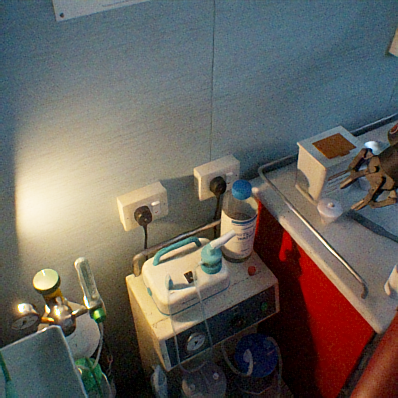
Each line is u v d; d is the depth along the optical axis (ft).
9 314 2.853
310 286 3.800
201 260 3.619
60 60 2.573
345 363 3.738
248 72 3.330
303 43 3.418
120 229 3.731
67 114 2.813
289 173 4.054
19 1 2.277
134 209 3.481
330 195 3.758
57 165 3.018
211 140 3.595
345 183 3.414
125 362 5.225
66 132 2.891
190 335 3.615
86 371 3.400
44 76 2.586
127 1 2.533
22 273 3.496
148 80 2.947
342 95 4.056
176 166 3.585
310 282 3.777
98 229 3.602
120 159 3.255
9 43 2.380
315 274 3.660
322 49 3.560
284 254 4.009
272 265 4.301
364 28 3.644
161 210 3.643
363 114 4.409
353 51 3.754
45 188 3.090
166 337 3.552
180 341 3.638
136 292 3.814
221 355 4.702
